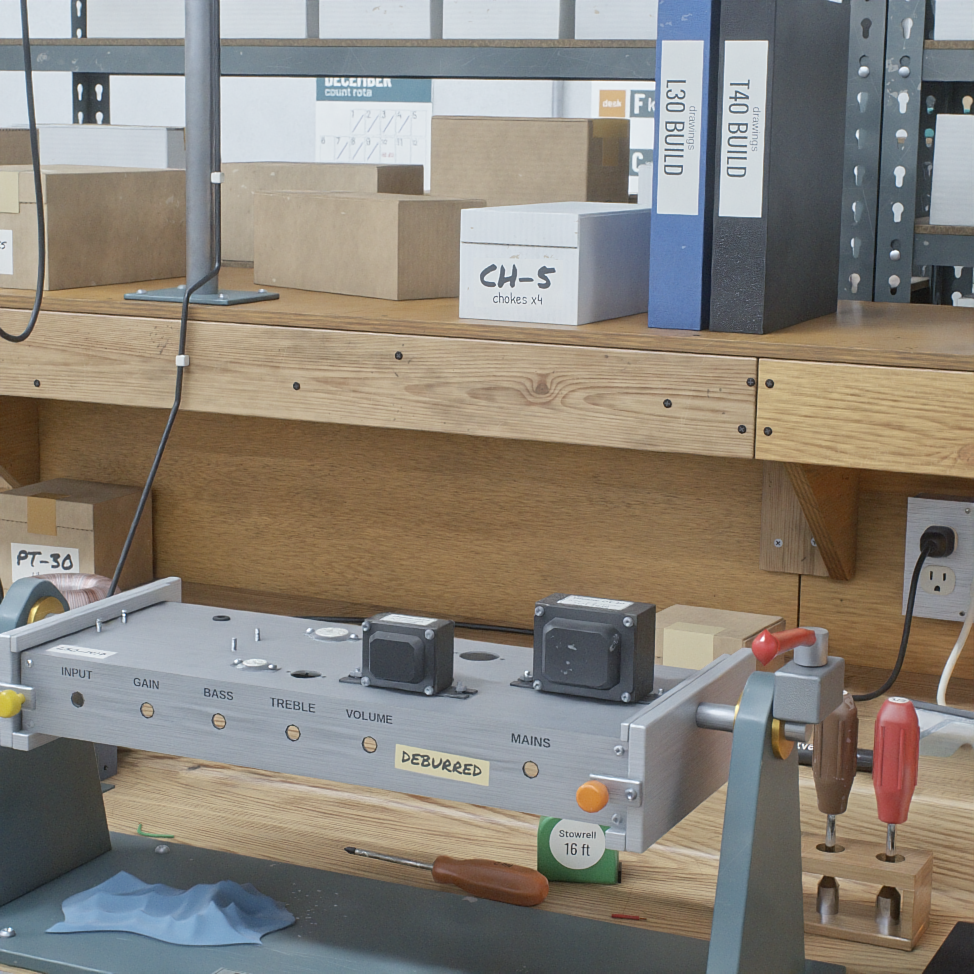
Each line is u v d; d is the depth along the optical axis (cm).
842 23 205.3
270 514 243.9
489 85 448.8
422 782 146.1
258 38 257.3
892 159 227.2
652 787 139.6
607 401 190.2
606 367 189.7
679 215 190.8
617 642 146.0
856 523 214.6
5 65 273.0
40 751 170.6
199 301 208.7
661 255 192.0
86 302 211.9
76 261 223.9
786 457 184.0
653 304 193.0
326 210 222.8
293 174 259.9
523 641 224.4
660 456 222.9
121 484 251.8
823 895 169.6
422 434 234.2
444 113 454.1
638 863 183.5
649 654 148.8
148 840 183.5
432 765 145.6
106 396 212.6
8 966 159.3
